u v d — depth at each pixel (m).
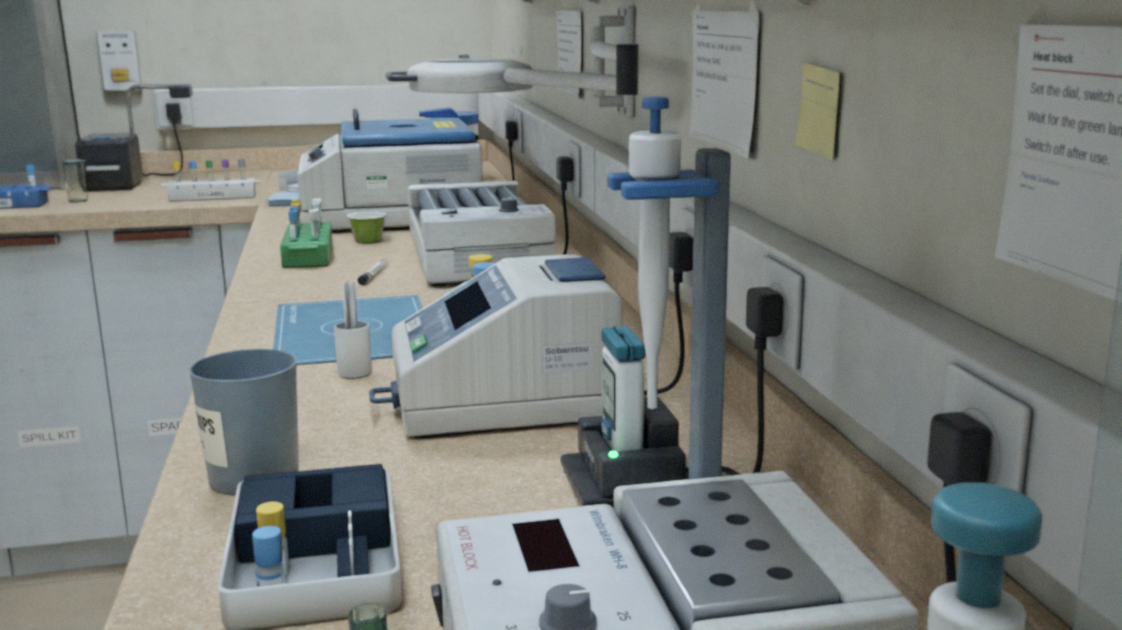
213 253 2.531
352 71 3.012
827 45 0.972
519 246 1.751
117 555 2.743
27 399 2.538
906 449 0.777
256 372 1.077
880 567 0.879
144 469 2.637
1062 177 0.661
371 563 0.889
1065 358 0.677
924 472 0.755
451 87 1.524
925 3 0.808
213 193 2.552
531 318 1.127
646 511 0.738
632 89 1.352
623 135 1.694
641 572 0.695
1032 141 0.687
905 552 0.848
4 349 2.498
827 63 0.974
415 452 1.113
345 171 2.134
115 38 2.847
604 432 1.010
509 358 1.134
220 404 0.990
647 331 0.843
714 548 0.687
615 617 0.645
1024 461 0.636
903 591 0.844
